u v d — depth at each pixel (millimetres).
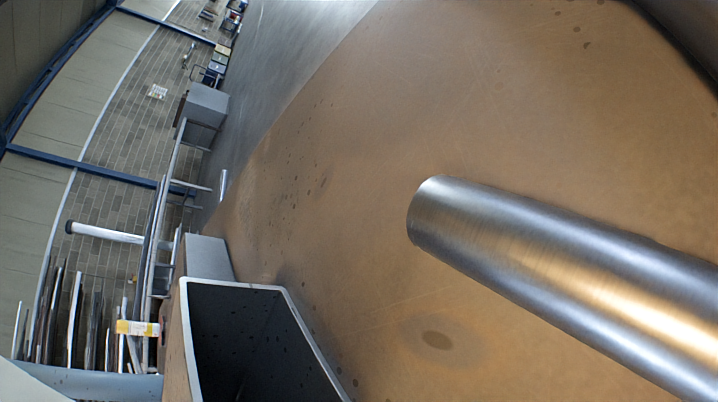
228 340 198
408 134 144
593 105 75
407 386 110
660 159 57
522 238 61
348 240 163
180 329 129
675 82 52
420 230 90
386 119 161
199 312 174
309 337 168
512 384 78
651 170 59
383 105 166
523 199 70
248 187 334
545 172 87
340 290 159
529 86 96
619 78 68
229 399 230
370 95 178
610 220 67
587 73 77
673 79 53
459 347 97
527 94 96
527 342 79
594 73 75
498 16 111
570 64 83
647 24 58
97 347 3088
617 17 67
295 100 280
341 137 194
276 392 181
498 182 101
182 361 116
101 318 3471
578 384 62
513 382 78
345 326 149
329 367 150
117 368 3025
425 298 115
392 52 170
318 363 152
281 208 244
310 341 164
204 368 197
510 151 99
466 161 114
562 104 85
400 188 141
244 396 223
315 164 214
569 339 69
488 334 90
